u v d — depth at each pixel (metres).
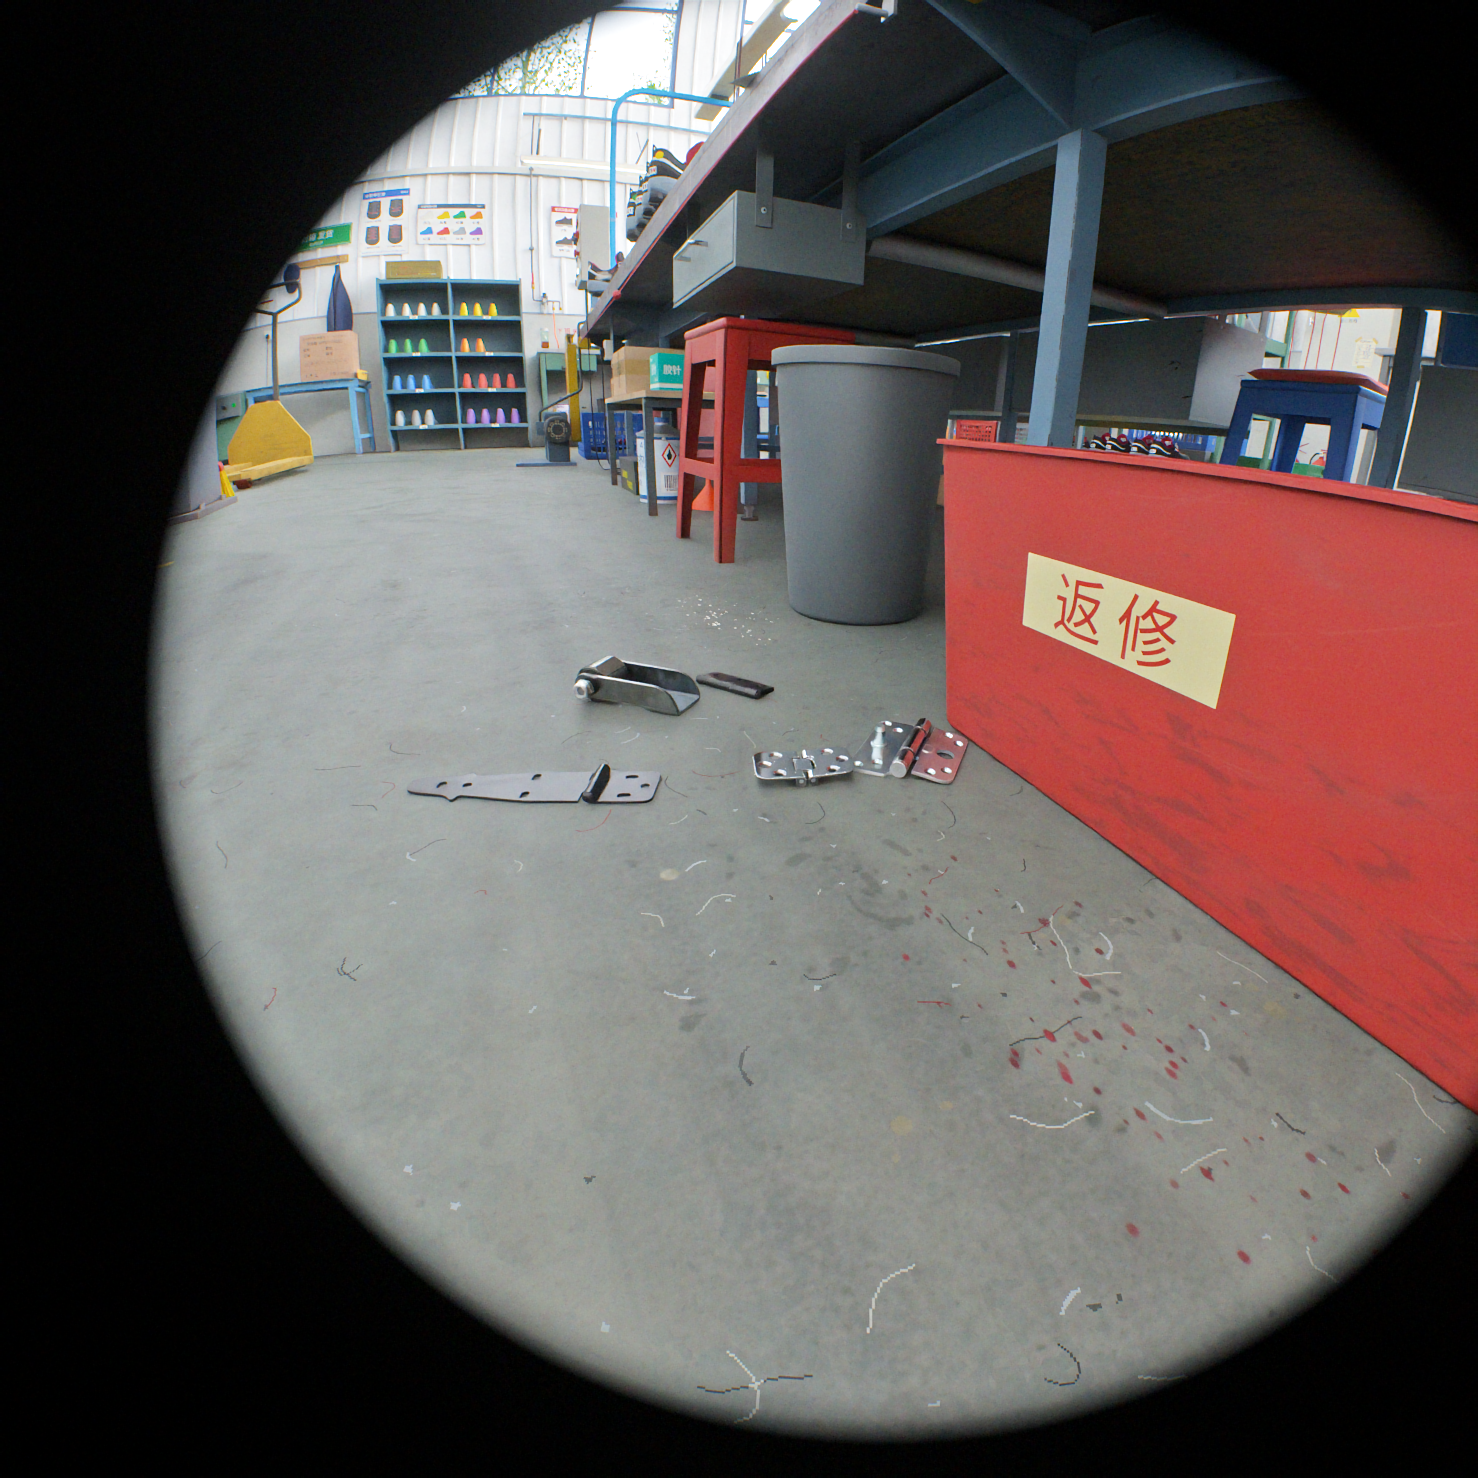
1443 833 0.254
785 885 0.395
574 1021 0.291
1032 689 0.496
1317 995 0.328
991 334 2.107
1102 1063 0.289
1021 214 0.991
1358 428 1.222
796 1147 0.245
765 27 1.926
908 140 0.911
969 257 1.210
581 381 3.435
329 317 4.598
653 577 1.122
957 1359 0.177
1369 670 0.273
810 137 0.949
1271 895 0.342
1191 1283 0.197
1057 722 0.477
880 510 0.849
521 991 0.303
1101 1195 0.231
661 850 0.419
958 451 0.516
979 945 0.358
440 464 3.614
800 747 0.565
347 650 0.716
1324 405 1.247
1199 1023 0.311
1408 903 0.273
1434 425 1.035
